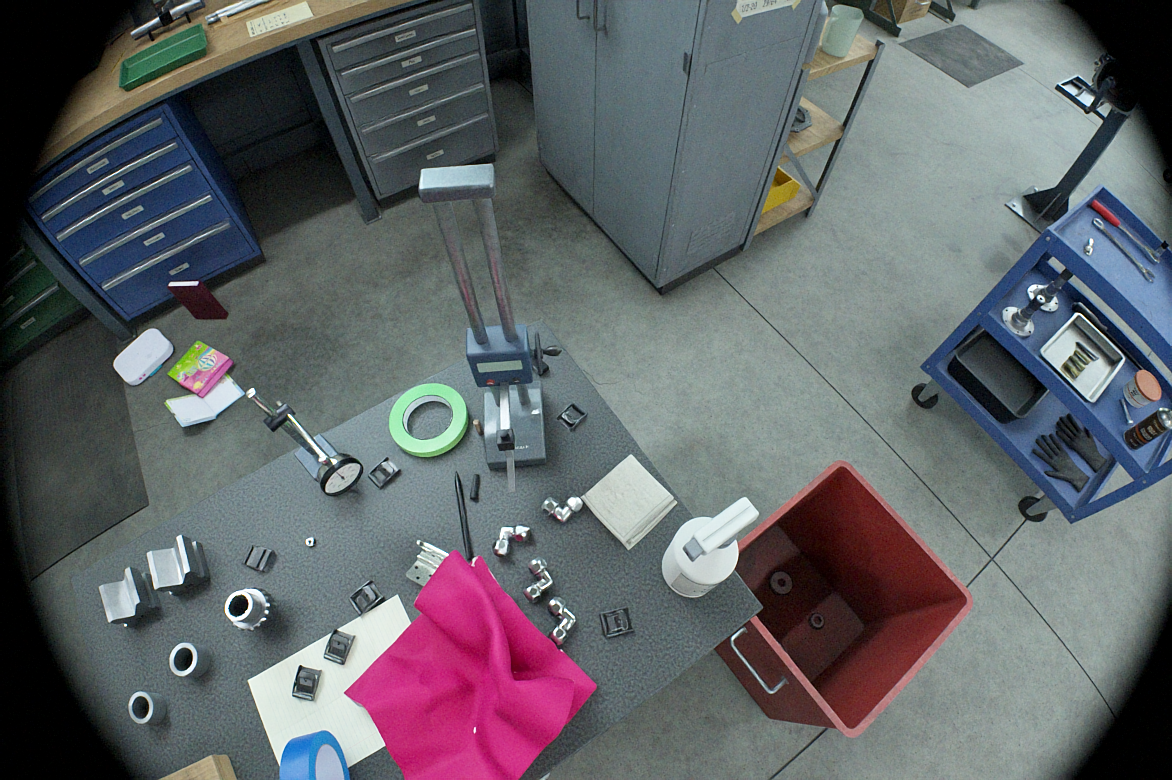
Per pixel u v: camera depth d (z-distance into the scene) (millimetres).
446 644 702
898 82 3084
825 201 2481
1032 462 1572
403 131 2116
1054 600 1584
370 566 751
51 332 1984
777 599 1589
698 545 527
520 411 829
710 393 1944
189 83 1471
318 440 786
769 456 1826
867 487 1230
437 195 464
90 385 1882
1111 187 2723
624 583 750
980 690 1455
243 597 669
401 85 1963
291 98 2361
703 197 1788
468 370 917
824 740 1399
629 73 1555
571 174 2223
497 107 2784
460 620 661
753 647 1199
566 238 2310
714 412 1906
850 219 2426
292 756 542
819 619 1555
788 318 2125
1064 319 1535
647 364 2000
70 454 1733
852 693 1157
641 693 680
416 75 1943
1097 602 1574
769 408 1919
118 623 657
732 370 1996
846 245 2340
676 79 1400
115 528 1621
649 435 1854
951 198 2544
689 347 2043
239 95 2204
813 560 1625
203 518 773
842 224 2407
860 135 2767
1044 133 2934
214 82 2095
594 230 2339
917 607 1282
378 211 2361
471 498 803
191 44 1509
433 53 1938
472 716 658
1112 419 1359
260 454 1778
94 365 1928
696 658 703
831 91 2977
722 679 1480
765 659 1171
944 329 2124
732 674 1487
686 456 1819
